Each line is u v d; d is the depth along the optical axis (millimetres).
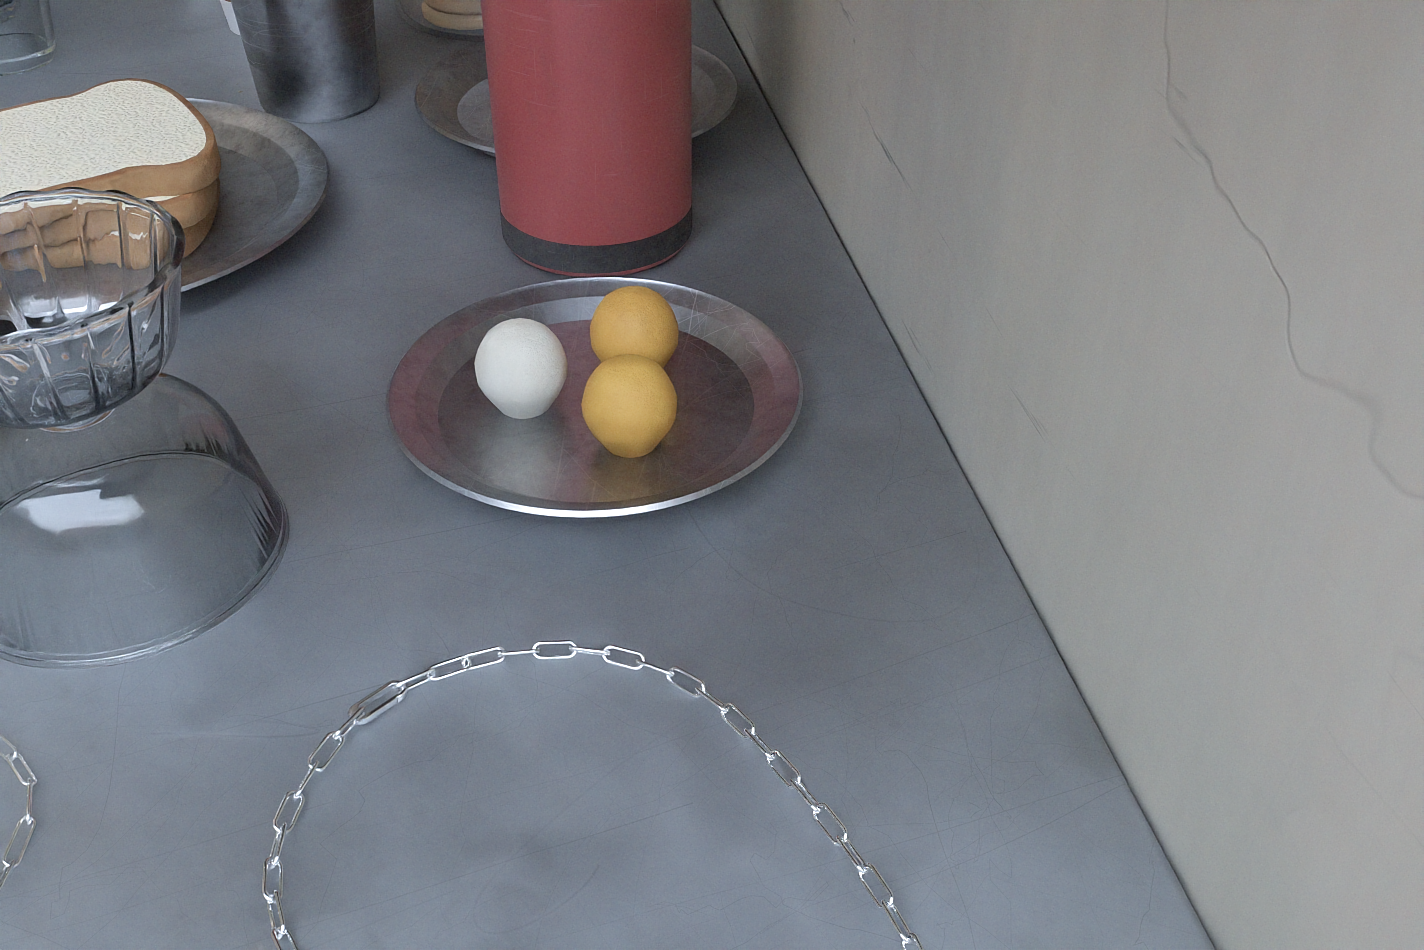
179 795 336
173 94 564
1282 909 284
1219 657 298
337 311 511
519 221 526
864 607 390
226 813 332
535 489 422
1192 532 304
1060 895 316
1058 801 337
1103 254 333
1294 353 258
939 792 339
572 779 341
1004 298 399
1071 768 345
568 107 486
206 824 329
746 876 319
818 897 315
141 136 532
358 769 343
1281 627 273
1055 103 351
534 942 305
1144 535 327
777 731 354
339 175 598
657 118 499
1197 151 285
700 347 485
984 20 391
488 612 387
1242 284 273
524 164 508
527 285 527
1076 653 375
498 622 384
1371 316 235
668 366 476
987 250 408
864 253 539
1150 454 320
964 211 424
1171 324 303
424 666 371
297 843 325
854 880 319
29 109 551
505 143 511
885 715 359
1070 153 345
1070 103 342
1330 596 255
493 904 313
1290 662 271
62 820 330
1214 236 282
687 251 549
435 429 443
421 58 703
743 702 362
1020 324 389
